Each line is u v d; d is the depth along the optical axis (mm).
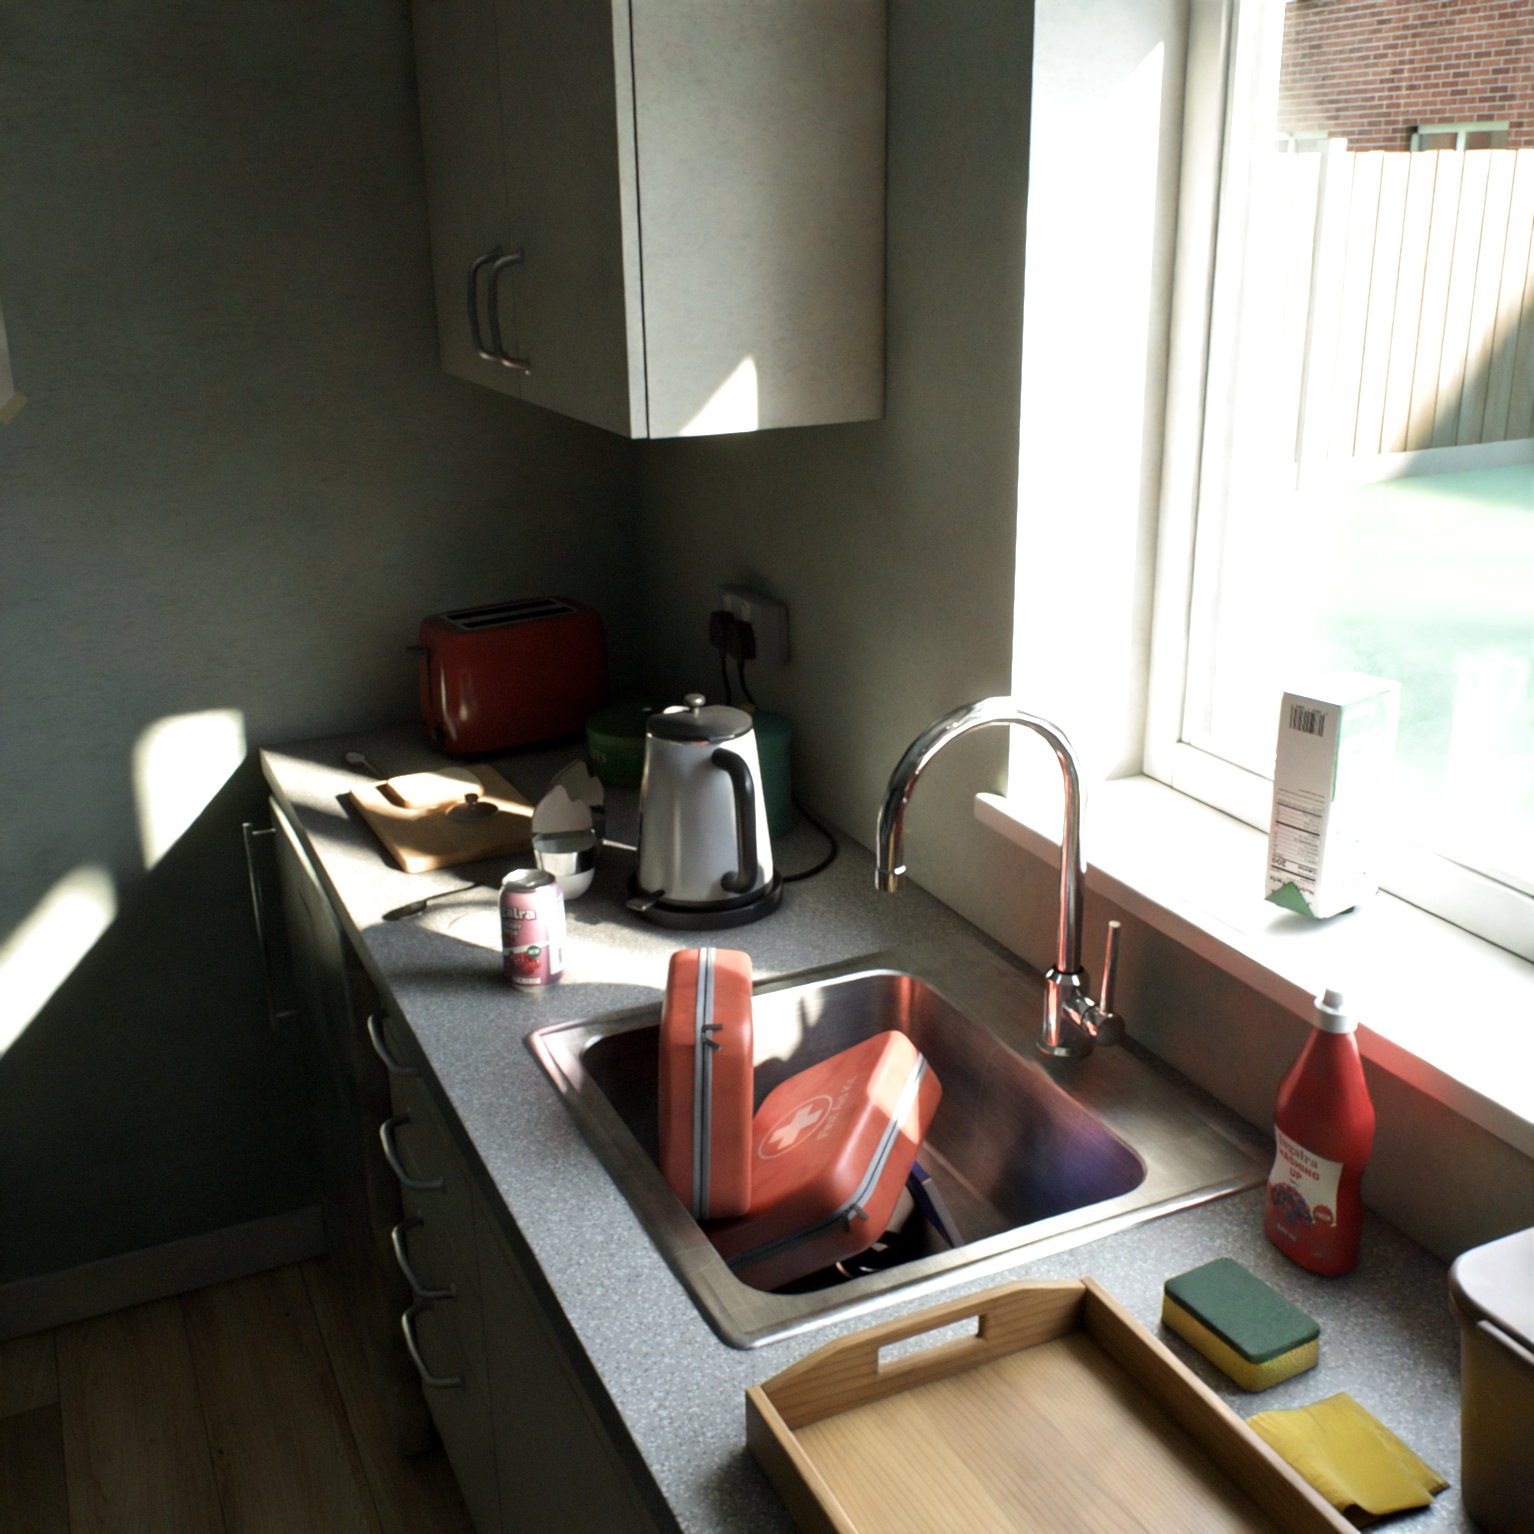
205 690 2423
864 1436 1069
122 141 2166
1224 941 1390
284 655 2456
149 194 2198
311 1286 2694
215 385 2303
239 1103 2639
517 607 2471
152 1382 2481
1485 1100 1150
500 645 2335
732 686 2363
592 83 1654
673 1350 1165
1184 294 1598
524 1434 1625
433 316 2400
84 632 2328
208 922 2529
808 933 1809
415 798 2147
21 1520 2227
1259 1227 1288
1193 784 1705
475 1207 1674
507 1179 1370
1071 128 1516
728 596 2206
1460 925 1403
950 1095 1664
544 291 1899
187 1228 2665
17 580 2271
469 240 2152
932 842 1885
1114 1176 1417
